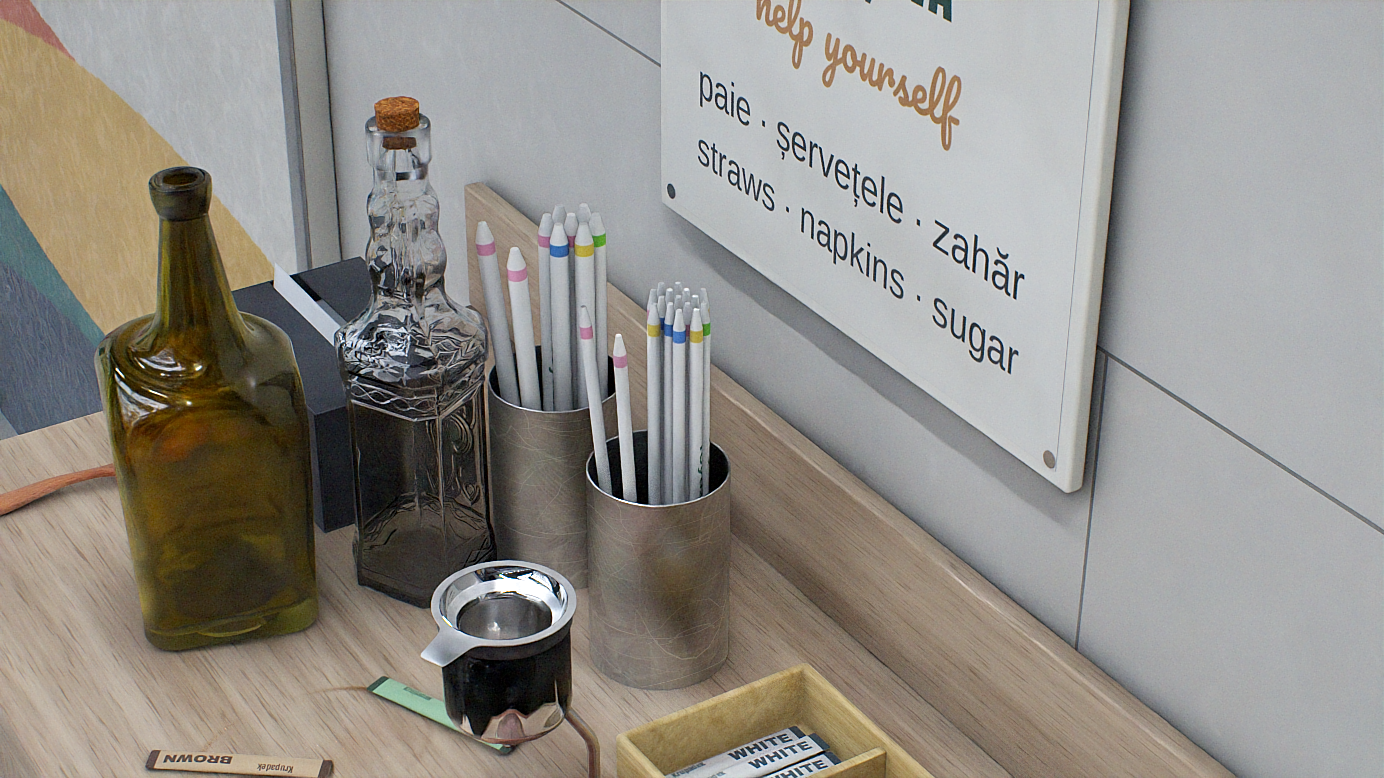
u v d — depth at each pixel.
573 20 1.633
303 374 1.595
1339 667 1.151
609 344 1.676
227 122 2.187
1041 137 1.205
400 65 1.899
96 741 1.413
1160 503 1.234
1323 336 1.099
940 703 1.433
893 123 1.312
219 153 2.229
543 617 1.250
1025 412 1.281
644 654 1.444
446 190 1.889
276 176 2.116
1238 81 1.101
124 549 1.581
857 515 1.456
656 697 1.450
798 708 1.415
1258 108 1.094
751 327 1.541
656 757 1.368
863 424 1.458
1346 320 1.083
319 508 1.592
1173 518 1.228
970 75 1.241
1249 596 1.194
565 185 1.711
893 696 1.451
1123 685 1.304
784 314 1.502
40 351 3.007
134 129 2.430
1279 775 1.211
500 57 1.743
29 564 1.566
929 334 1.338
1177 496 1.221
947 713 1.429
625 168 1.627
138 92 2.386
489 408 1.513
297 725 1.427
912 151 1.304
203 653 1.486
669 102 1.514
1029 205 1.229
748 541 1.582
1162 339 1.197
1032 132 1.211
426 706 1.434
